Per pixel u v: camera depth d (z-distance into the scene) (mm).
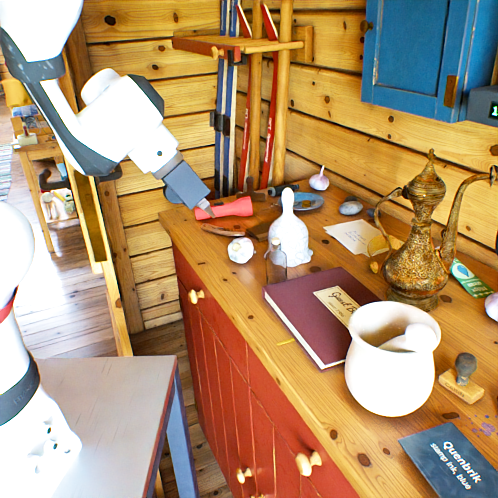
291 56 1375
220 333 1034
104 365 808
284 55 1332
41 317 2365
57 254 2963
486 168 886
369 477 534
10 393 568
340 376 677
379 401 573
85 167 740
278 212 1201
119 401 733
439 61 820
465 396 617
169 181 864
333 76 1253
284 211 946
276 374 704
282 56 1334
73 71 1643
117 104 729
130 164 1870
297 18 1341
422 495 512
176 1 1689
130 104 732
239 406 1040
